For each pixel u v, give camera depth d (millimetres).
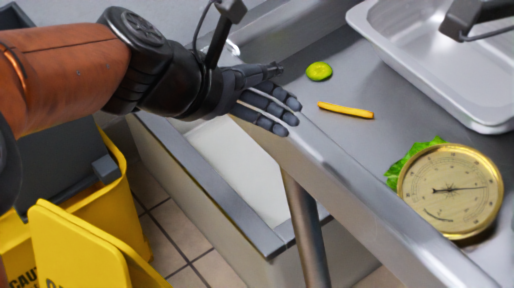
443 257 824
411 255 844
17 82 532
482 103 1022
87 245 1349
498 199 897
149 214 2164
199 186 1839
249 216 1747
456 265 815
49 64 577
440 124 1016
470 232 885
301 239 1314
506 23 1048
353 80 1092
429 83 973
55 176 1694
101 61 640
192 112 784
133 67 709
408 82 1073
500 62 1062
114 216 1773
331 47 1143
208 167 1859
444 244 833
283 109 899
